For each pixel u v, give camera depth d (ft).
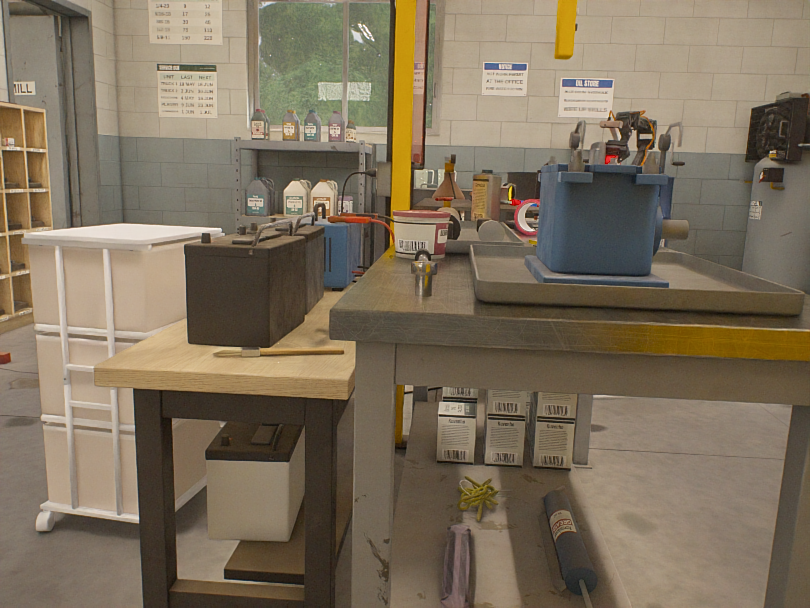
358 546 2.952
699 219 18.070
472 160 18.216
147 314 5.487
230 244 4.334
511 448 5.917
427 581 4.236
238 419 3.958
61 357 5.699
